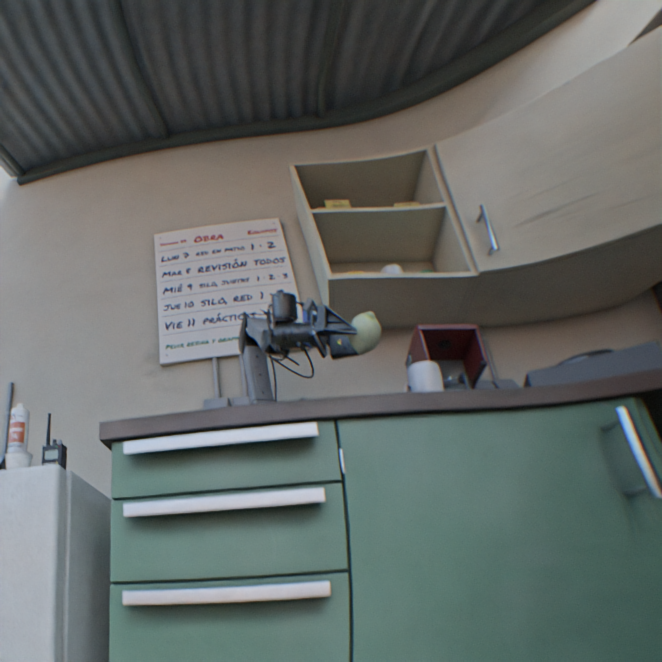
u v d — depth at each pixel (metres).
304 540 0.900
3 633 1.082
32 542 1.107
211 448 1.001
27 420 1.388
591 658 0.656
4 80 1.655
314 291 1.643
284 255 1.691
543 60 1.523
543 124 1.167
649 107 1.097
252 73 1.624
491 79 1.571
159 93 1.744
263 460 0.960
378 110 1.672
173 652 0.936
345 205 1.422
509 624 0.714
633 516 0.681
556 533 0.713
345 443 0.911
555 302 1.221
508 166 1.168
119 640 0.976
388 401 0.883
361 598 0.840
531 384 0.862
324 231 1.462
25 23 1.432
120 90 1.731
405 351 1.483
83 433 1.822
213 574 0.945
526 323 1.321
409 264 1.513
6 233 2.228
